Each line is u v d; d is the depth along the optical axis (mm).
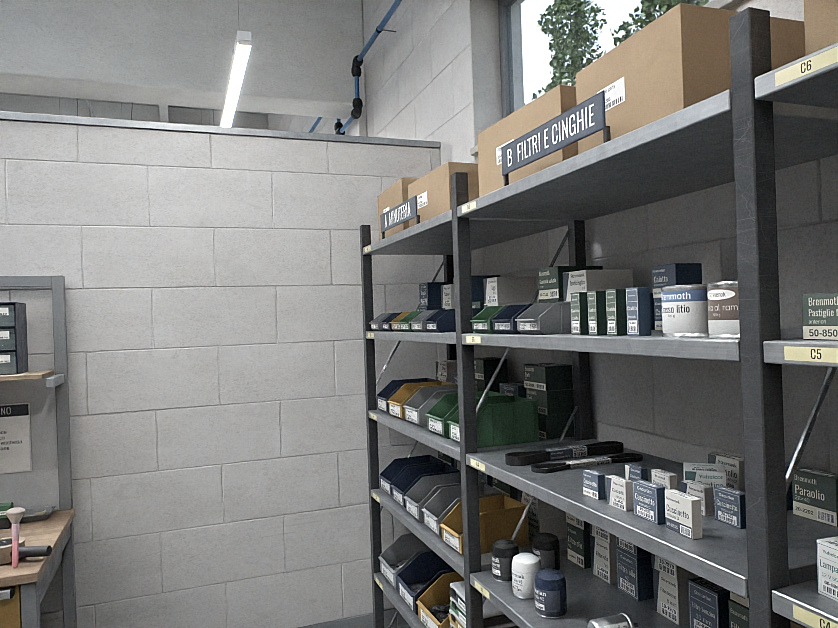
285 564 2791
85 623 2515
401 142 2988
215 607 2686
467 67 2755
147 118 8078
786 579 889
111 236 2562
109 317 2557
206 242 2689
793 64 817
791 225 1327
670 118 1022
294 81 4044
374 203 2948
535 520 2059
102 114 7899
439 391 2298
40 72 3552
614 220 1863
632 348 1126
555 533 2056
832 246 1245
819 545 854
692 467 1296
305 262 2833
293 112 4293
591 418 2000
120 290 2572
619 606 1578
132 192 2592
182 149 2660
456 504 2126
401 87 3556
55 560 2156
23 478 2421
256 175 2764
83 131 2532
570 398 1999
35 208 2471
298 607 2806
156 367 2616
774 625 880
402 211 2238
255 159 2763
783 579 887
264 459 2764
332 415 2869
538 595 1540
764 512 880
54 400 2459
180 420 2646
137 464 2587
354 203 2915
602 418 1947
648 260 1734
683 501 1090
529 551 1965
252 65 3954
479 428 1885
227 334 2715
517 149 1474
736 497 1123
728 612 1369
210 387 2688
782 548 887
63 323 2451
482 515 1959
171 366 2636
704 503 1194
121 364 2570
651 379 1739
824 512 1129
